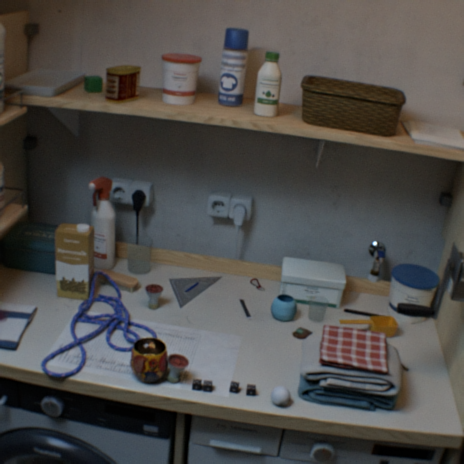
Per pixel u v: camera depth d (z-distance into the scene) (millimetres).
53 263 1755
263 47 1683
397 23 1611
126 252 1908
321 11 1625
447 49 1620
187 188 1873
